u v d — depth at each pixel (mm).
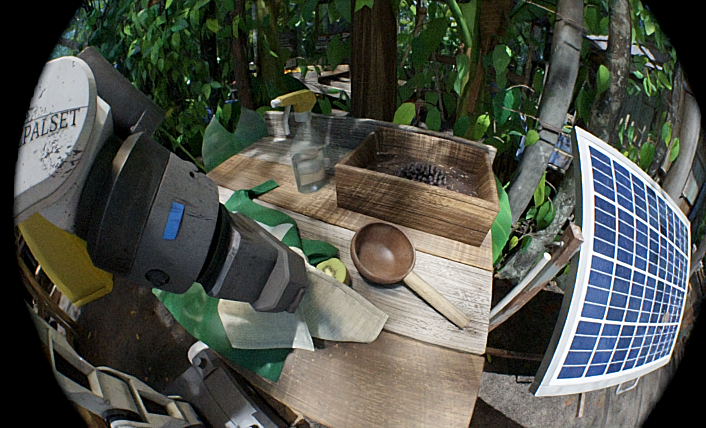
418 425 166
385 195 387
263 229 191
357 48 631
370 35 582
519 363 749
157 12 674
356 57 657
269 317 244
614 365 152
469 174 507
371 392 203
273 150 666
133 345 623
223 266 115
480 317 273
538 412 498
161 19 517
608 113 371
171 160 89
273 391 193
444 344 249
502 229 561
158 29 572
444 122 3344
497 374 733
